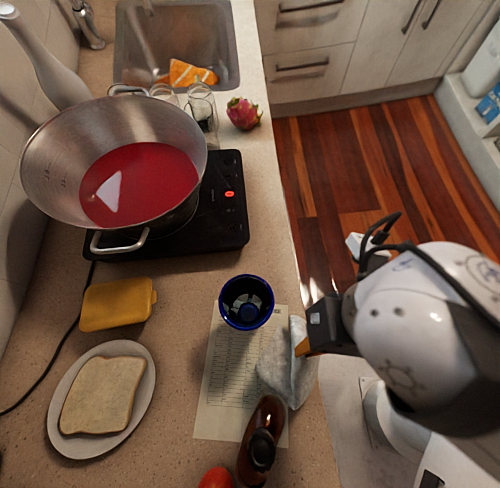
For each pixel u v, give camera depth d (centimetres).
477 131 173.1
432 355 16.8
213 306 59.0
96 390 51.0
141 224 45.4
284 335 48.8
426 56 183.5
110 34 100.4
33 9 80.0
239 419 50.3
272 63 172.0
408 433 51.9
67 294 61.5
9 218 60.2
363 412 64.7
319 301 30.4
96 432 48.5
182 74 112.9
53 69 59.9
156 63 120.8
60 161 56.7
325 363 68.8
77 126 58.1
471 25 174.1
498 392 14.9
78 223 49.0
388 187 179.6
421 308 18.0
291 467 47.7
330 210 173.8
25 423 52.2
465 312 17.8
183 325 57.5
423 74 193.3
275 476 47.3
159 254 59.5
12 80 67.7
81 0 93.7
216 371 53.6
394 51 177.2
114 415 49.2
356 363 68.8
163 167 61.1
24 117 68.5
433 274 19.8
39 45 57.5
